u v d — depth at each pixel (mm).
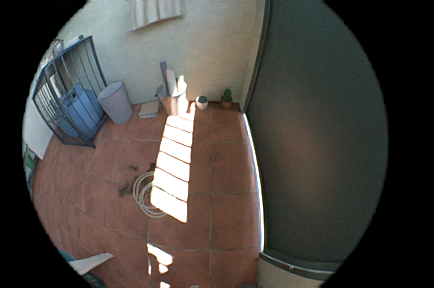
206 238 427
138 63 630
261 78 528
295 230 223
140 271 264
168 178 583
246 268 313
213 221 477
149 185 554
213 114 859
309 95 228
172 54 614
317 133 214
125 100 721
